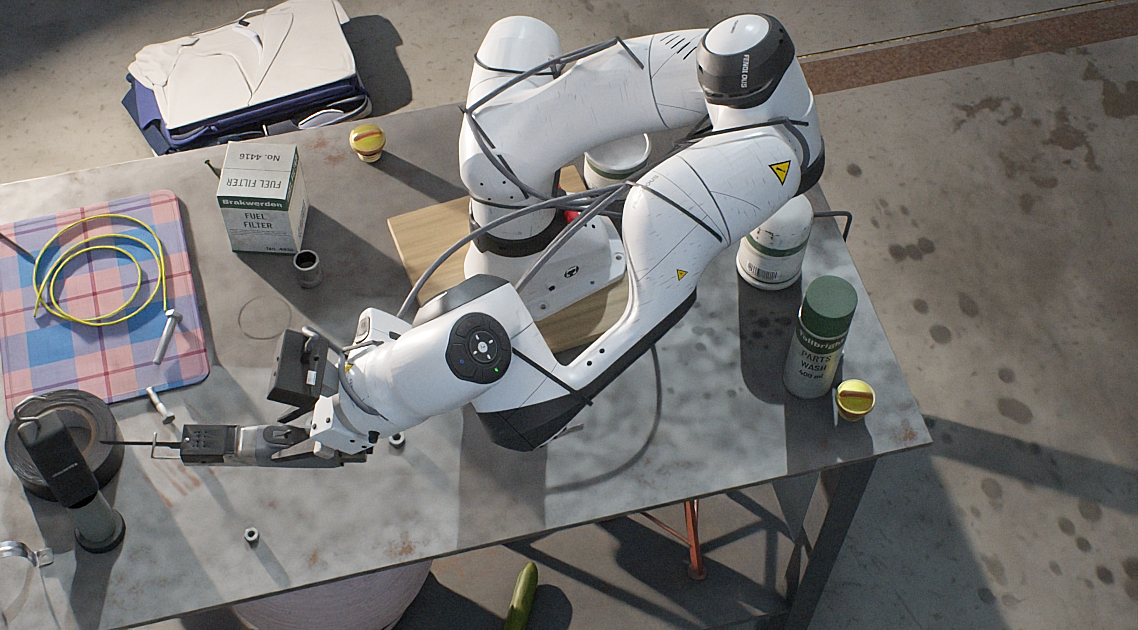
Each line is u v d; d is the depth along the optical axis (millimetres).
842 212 2124
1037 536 2767
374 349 1449
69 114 3294
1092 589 2710
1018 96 3376
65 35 3426
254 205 1973
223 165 1989
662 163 1507
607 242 2005
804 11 3513
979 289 3077
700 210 1464
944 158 3271
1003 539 2763
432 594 2455
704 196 1464
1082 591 2708
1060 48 3460
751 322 2020
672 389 1959
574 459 1898
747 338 2006
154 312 2006
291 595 2093
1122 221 3183
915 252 3124
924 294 3067
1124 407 2926
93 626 1763
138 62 3224
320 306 2021
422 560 1823
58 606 1776
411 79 3370
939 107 3353
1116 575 2727
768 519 2542
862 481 2075
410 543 1830
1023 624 2670
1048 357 2987
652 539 2517
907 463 2848
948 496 2810
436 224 2082
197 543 1824
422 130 2198
